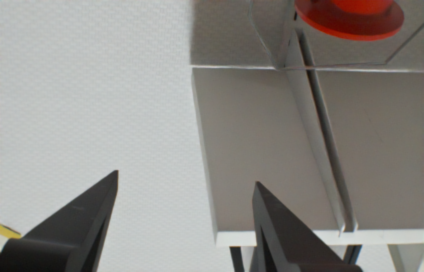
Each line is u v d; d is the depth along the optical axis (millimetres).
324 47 761
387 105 721
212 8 715
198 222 924
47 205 874
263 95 713
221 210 577
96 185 247
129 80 762
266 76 741
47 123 789
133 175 856
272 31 740
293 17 717
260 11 723
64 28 712
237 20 727
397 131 687
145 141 822
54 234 214
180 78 768
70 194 866
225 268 994
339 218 572
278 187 606
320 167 624
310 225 574
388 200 607
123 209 893
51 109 777
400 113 712
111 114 791
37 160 824
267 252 246
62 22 707
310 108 657
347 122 691
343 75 758
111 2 698
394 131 687
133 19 713
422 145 673
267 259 244
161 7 708
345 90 735
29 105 770
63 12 699
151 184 869
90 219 225
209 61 757
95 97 773
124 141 819
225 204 583
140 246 943
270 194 254
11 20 699
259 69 750
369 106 716
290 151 646
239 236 564
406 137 681
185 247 955
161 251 955
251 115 684
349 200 580
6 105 767
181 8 711
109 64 746
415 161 653
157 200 889
